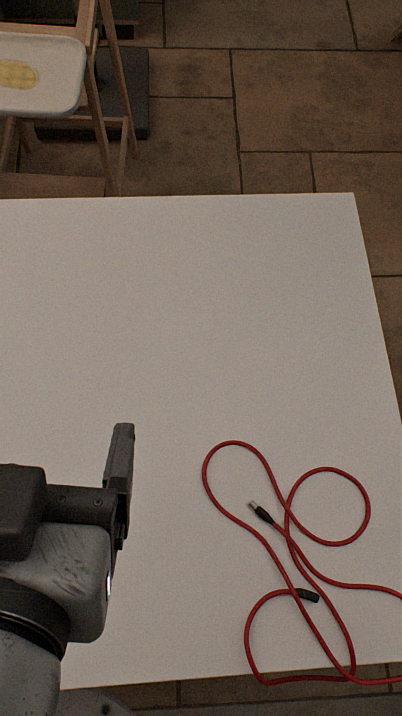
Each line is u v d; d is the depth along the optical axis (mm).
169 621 698
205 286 888
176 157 1968
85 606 202
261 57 2188
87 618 209
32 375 815
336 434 804
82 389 811
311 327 869
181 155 1973
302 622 705
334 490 772
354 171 1986
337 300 891
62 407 799
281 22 2270
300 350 853
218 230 932
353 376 841
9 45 1078
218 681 1346
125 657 680
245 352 847
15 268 884
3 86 1036
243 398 818
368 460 791
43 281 877
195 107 2066
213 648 689
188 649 687
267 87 2125
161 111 2048
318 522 754
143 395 812
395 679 698
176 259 905
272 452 789
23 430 783
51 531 215
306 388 829
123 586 711
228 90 2109
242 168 1967
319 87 2141
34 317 852
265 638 696
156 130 2011
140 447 782
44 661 182
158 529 740
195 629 696
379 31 2280
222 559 730
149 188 1909
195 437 791
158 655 682
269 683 696
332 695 1347
